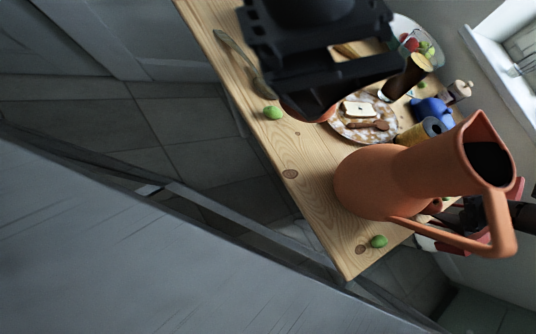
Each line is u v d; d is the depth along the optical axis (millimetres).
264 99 308
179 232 201
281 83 115
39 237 158
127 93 756
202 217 738
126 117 729
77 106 673
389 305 565
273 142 290
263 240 812
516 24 629
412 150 181
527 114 549
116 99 733
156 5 578
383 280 1023
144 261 181
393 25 562
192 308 186
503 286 940
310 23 106
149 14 593
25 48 574
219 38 306
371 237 317
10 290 143
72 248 164
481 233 332
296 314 226
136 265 178
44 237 159
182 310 183
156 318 173
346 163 237
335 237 287
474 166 197
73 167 198
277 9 101
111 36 601
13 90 613
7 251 148
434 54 629
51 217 164
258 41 104
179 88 856
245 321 202
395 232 346
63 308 152
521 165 637
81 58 647
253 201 845
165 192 710
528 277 811
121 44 633
